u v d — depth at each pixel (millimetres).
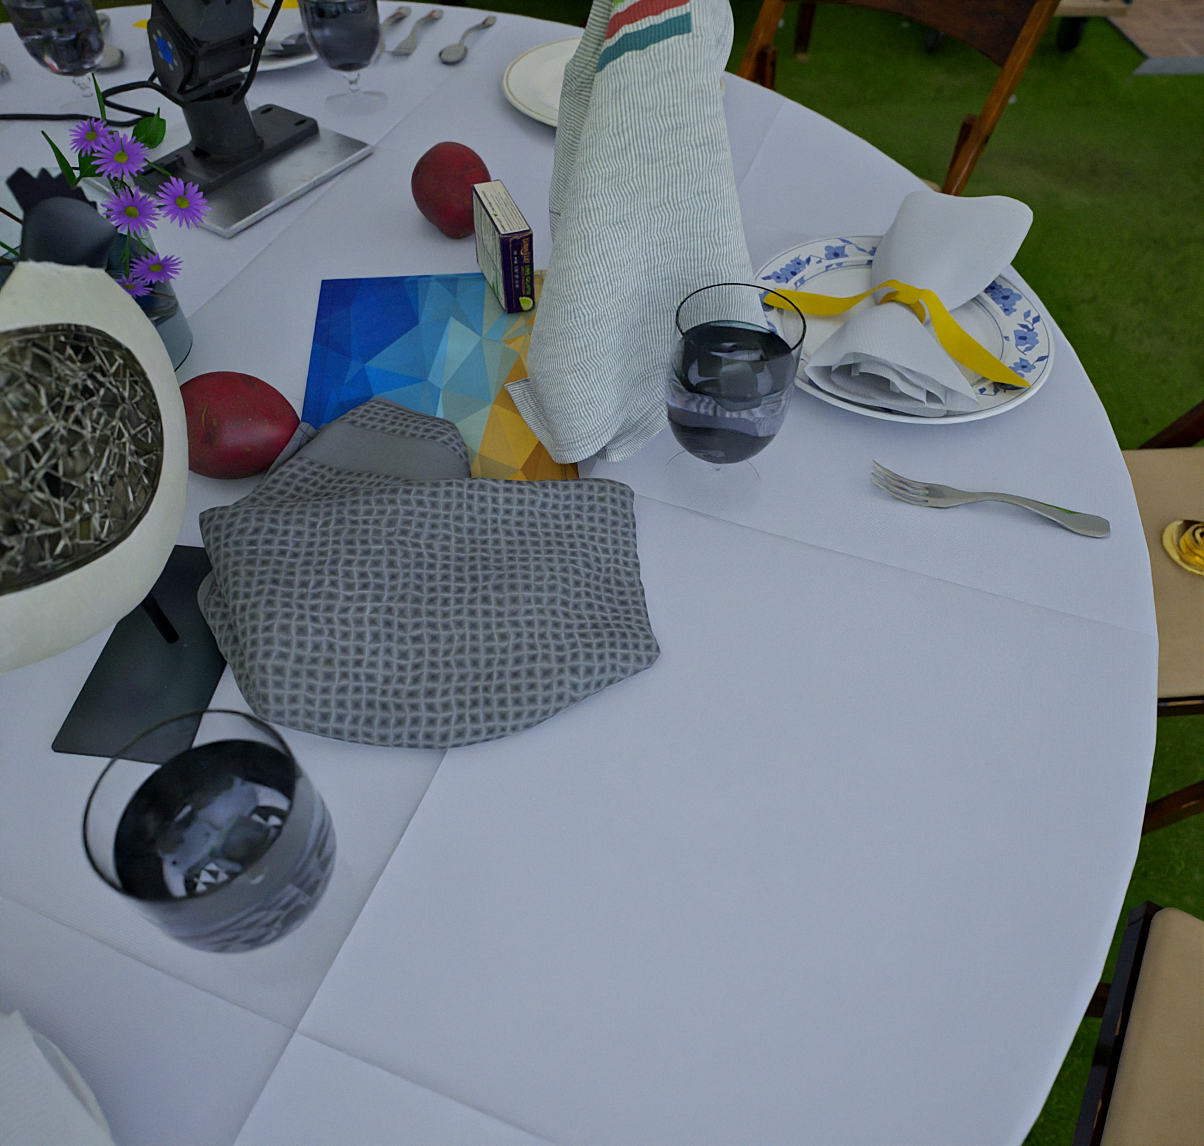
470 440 636
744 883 443
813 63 2845
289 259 779
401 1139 374
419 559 516
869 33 3001
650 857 450
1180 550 959
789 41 2950
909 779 479
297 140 886
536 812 464
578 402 569
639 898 437
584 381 559
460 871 445
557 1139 374
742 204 847
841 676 519
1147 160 2476
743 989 412
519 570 522
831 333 712
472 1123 378
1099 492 615
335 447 599
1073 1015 407
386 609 493
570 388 564
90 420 393
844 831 460
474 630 495
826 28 3023
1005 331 703
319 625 479
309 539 515
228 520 521
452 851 451
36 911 430
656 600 552
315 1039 397
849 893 440
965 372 683
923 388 615
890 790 475
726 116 960
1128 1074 659
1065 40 2877
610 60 448
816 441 643
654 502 603
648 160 475
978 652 531
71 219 392
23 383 362
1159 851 1237
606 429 591
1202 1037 670
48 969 414
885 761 485
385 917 430
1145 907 756
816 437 646
